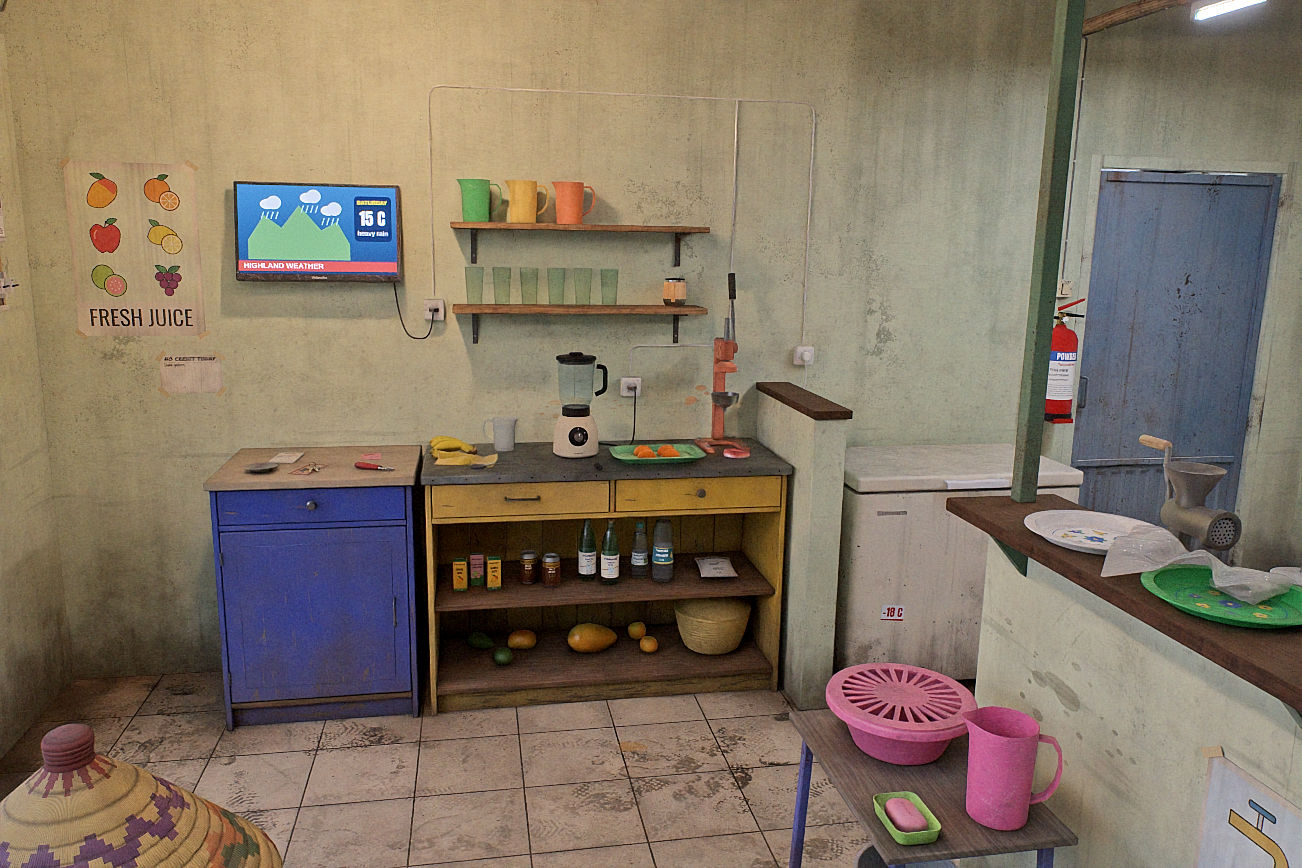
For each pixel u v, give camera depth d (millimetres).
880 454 3788
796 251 3809
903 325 3953
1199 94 3997
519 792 2925
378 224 3414
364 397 3610
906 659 3584
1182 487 2201
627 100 3577
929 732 1797
